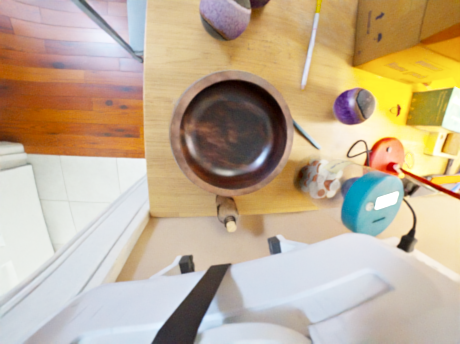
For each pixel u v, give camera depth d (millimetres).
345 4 280
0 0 644
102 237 214
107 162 935
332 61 303
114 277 165
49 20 693
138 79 868
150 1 218
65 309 61
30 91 746
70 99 807
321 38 287
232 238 271
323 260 78
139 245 230
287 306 57
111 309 63
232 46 260
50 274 147
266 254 238
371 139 372
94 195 961
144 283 83
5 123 751
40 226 876
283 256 91
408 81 335
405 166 429
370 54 270
